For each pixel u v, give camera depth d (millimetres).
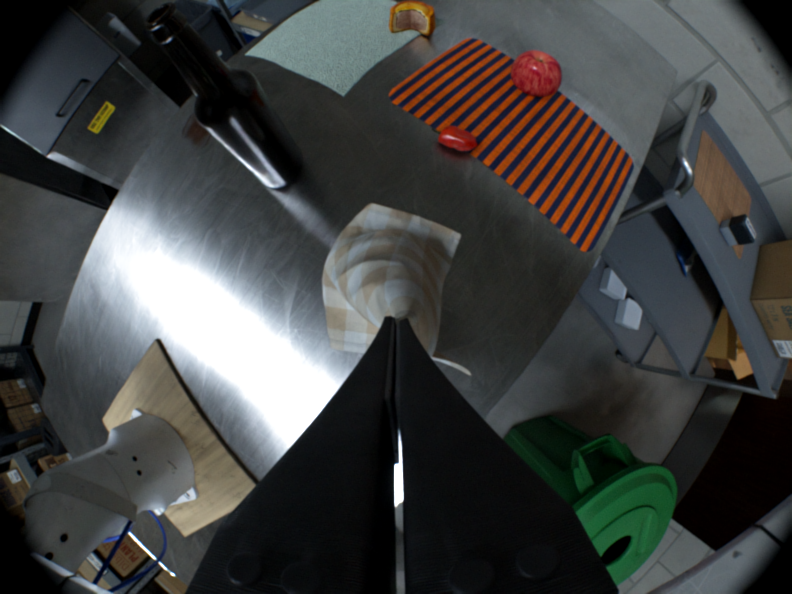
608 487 540
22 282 679
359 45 382
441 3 391
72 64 442
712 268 405
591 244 371
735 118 361
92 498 156
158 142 375
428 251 298
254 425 360
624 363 1265
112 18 540
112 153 836
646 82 391
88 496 153
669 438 1248
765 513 491
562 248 372
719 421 1003
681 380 1263
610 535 498
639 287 765
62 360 356
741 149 400
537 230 372
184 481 319
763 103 280
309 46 382
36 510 106
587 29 394
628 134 382
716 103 379
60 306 1245
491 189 374
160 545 343
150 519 346
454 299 368
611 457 677
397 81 380
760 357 399
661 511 510
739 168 419
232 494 345
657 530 506
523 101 379
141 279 365
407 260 223
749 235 333
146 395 349
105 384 357
